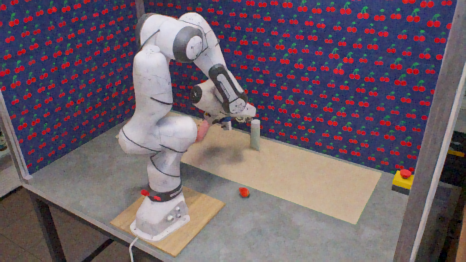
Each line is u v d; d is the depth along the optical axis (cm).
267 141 192.2
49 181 169.5
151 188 139.2
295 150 184.8
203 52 127.0
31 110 166.6
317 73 165.9
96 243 216.3
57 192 162.9
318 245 134.4
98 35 186.0
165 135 127.6
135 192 161.5
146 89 115.1
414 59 142.9
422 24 136.5
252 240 137.2
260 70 180.5
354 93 160.9
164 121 129.4
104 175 172.1
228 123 163.7
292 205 152.1
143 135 124.3
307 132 181.4
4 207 278.4
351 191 158.2
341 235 138.1
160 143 127.9
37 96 167.3
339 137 173.5
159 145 128.2
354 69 156.5
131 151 127.3
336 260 128.7
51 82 171.2
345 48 154.8
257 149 183.7
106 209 153.1
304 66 167.7
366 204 151.3
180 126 129.1
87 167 177.7
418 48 140.6
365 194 156.4
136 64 112.7
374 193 156.9
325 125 174.7
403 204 150.9
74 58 178.0
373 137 164.8
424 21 135.8
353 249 132.5
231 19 177.1
